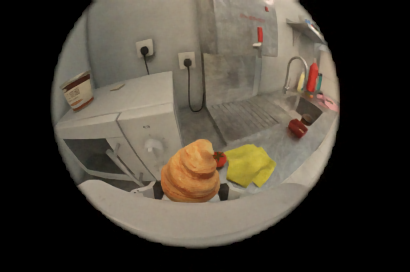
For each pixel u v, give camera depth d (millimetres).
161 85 299
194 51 560
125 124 172
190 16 462
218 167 334
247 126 462
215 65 552
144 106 199
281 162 288
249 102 649
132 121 172
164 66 565
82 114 187
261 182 243
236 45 348
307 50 684
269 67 695
